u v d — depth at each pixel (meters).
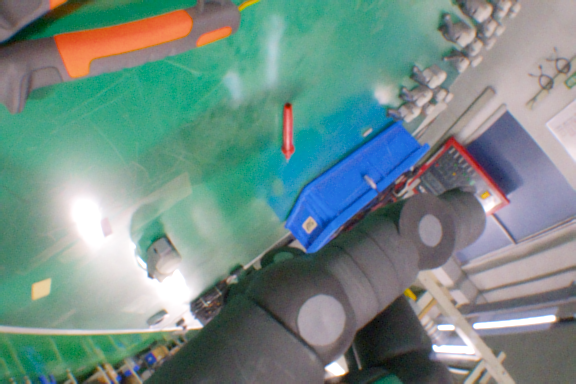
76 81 0.138
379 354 0.082
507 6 0.480
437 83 0.572
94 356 4.088
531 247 3.233
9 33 0.077
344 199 0.652
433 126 3.612
